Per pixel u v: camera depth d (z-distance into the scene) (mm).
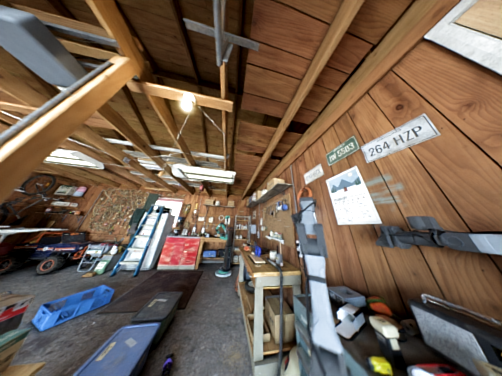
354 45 789
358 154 829
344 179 912
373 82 765
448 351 339
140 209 3674
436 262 459
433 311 377
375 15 669
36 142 456
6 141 412
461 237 345
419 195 527
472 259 389
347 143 922
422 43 570
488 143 387
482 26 420
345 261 819
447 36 489
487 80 401
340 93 1052
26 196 3066
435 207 479
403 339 414
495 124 379
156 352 1121
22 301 678
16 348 407
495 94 385
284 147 1890
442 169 473
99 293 1867
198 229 4200
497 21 394
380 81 739
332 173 1036
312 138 1355
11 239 2912
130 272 2791
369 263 679
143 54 1594
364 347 388
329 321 266
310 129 1449
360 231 751
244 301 1650
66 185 3710
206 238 3592
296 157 1669
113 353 874
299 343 568
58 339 1170
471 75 432
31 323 1317
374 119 751
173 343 1218
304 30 741
